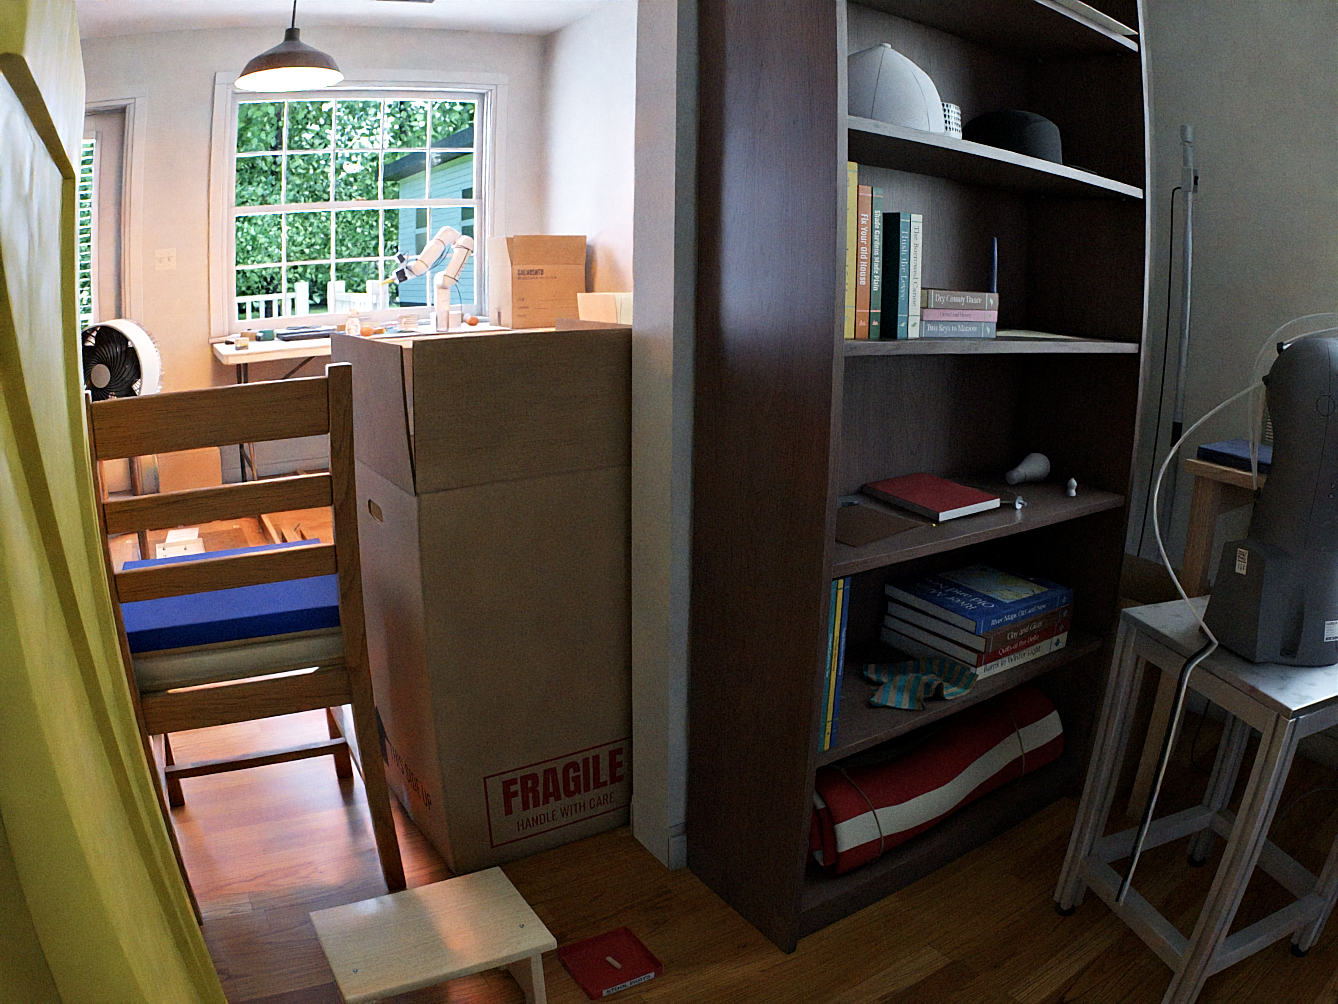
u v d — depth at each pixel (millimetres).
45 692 458
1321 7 1450
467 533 1409
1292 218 1690
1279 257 1744
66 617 640
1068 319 1647
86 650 677
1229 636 1096
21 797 419
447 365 1319
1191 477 2063
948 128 1282
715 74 1221
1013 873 1528
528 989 1182
